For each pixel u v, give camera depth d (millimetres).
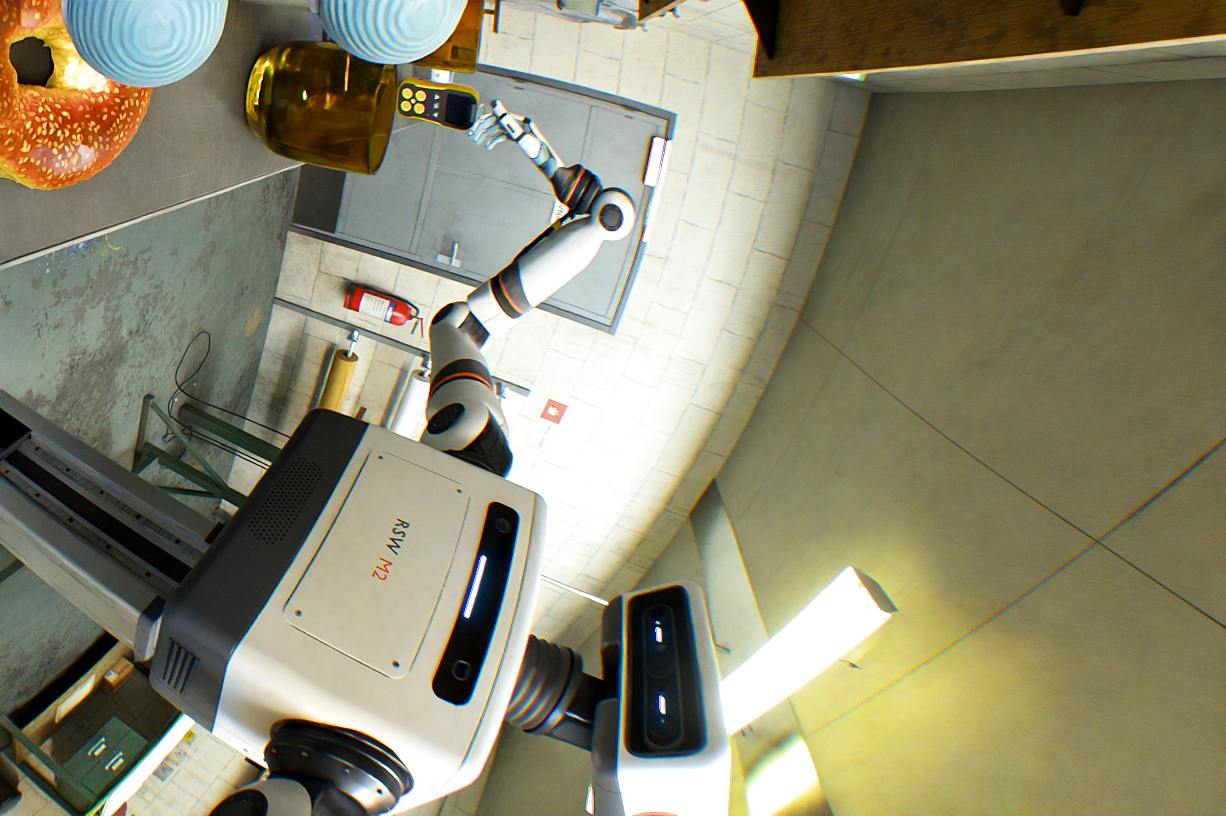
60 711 2655
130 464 2511
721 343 1334
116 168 242
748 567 821
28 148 166
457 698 211
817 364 777
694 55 1241
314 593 310
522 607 247
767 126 1000
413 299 2714
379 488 377
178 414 2733
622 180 1699
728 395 1297
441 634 254
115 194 247
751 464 1058
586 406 1994
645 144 1563
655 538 1609
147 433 2441
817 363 778
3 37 148
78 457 702
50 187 186
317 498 384
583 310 1965
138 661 3285
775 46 481
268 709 276
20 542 636
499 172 2202
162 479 2906
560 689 208
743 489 1058
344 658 263
